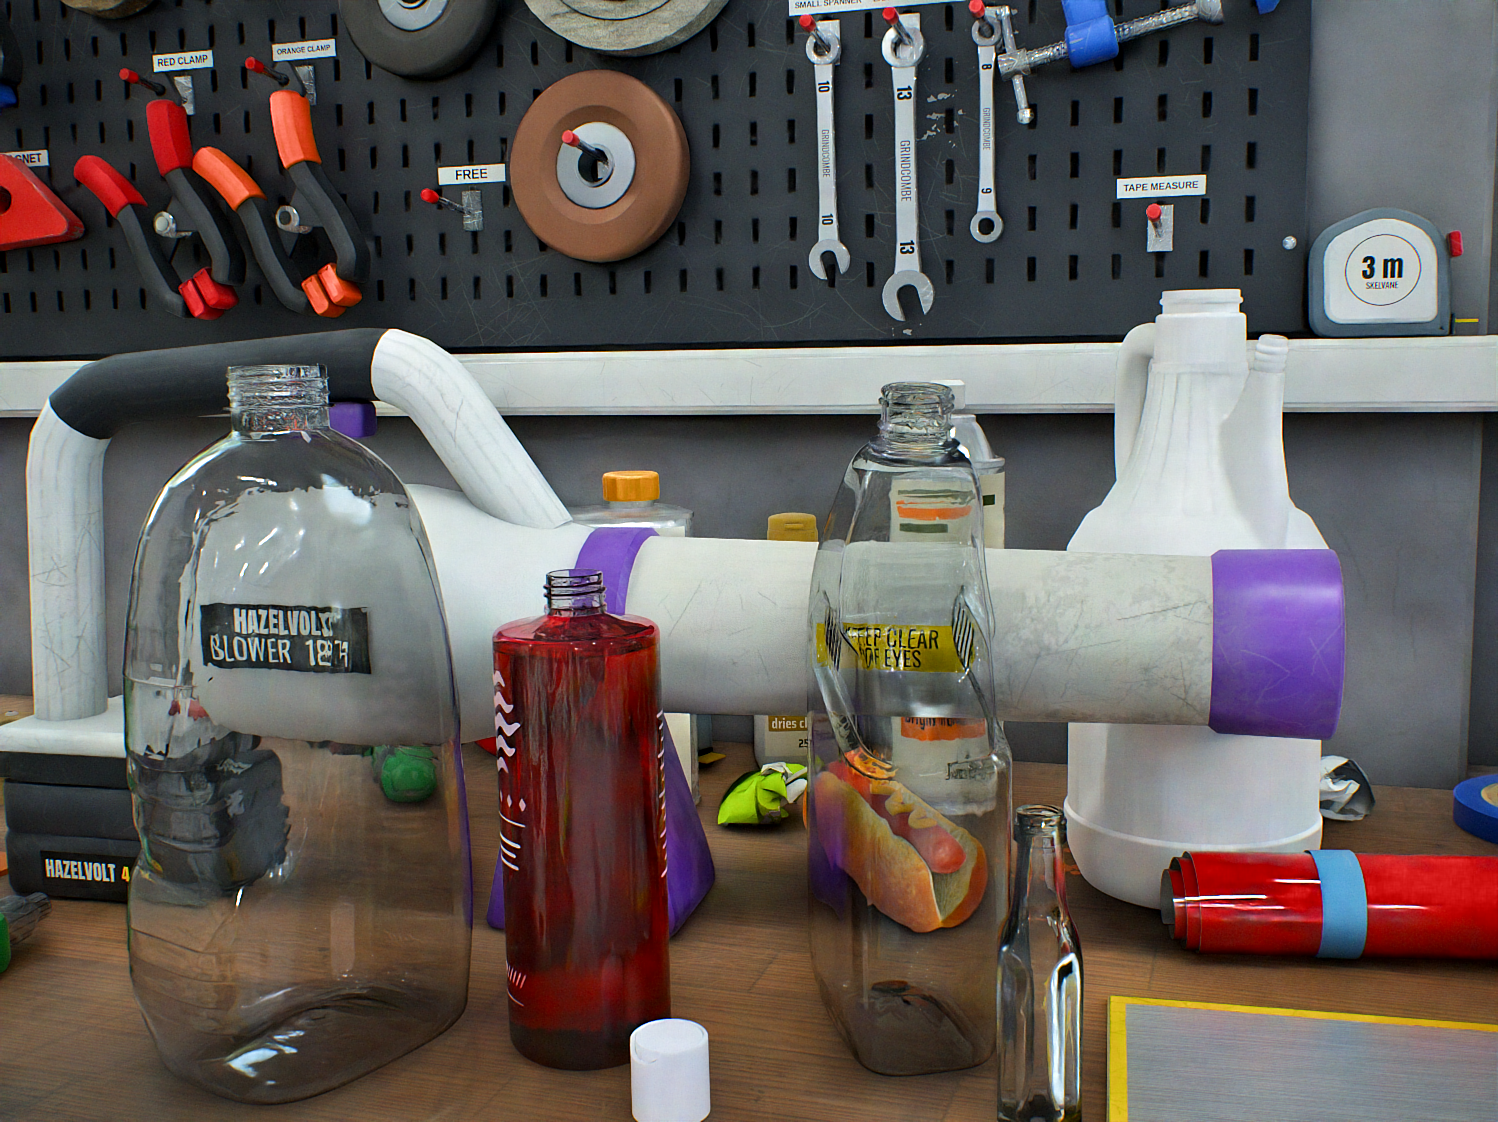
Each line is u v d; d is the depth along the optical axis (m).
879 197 0.946
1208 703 0.623
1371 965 0.657
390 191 1.050
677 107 0.978
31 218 1.115
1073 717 0.646
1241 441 0.693
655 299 1.001
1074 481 0.949
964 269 0.936
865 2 0.932
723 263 0.983
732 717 1.043
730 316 0.987
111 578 1.189
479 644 0.674
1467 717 0.902
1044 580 0.637
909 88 0.916
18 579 1.218
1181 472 0.709
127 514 1.176
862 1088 0.558
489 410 0.708
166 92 1.063
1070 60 0.871
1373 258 0.836
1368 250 0.836
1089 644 0.624
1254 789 0.700
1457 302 0.869
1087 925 0.707
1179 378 0.714
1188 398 0.712
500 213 1.027
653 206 0.964
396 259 1.056
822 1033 0.603
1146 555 0.647
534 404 0.995
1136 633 0.620
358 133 1.051
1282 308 0.883
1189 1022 0.597
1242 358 0.717
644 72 0.982
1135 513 0.715
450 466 0.707
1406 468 0.889
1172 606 0.620
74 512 0.763
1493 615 0.941
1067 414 0.945
